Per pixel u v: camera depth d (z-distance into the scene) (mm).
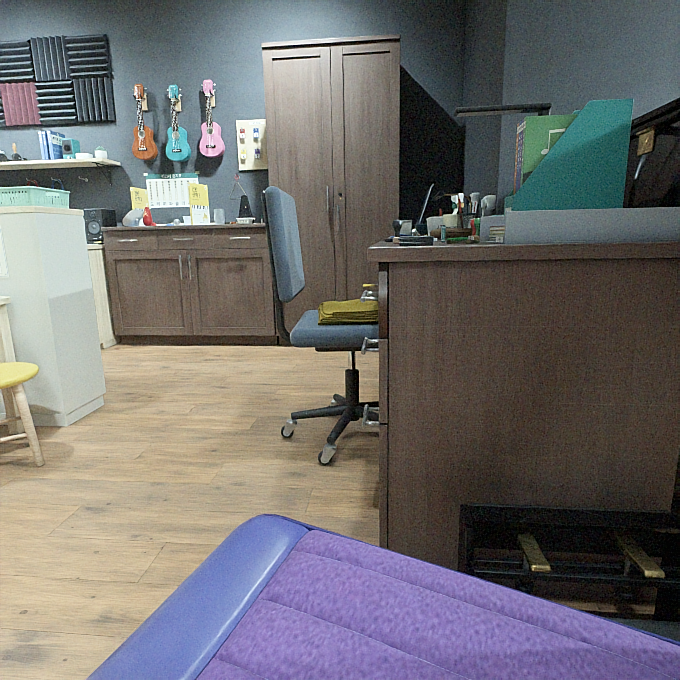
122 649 369
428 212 3510
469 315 900
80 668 860
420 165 3447
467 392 932
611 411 910
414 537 1012
